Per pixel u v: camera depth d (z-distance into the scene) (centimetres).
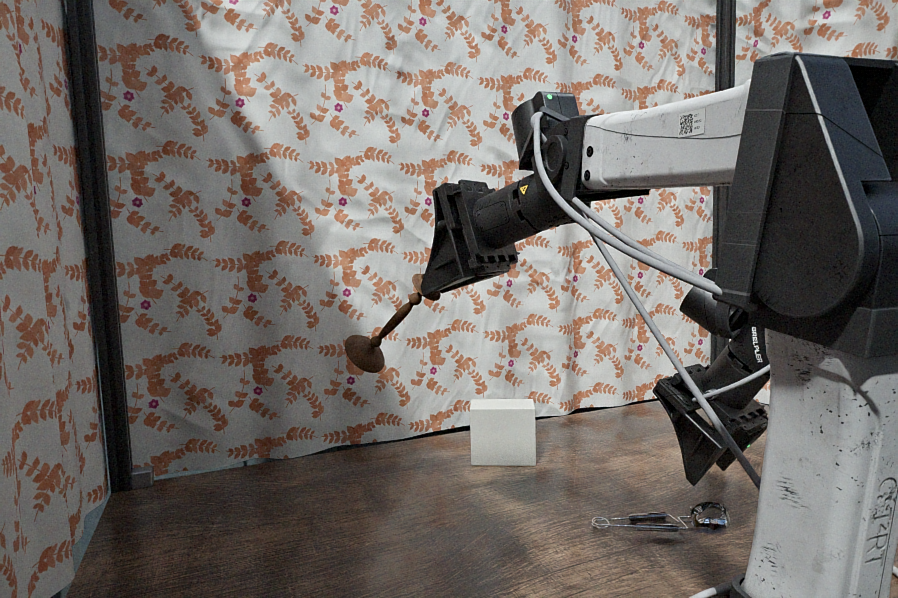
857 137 25.7
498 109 116.1
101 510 117.0
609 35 123.9
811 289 26.3
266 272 102.3
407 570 68.7
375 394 112.1
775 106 27.2
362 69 106.0
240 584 66.9
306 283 105.3
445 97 113.2
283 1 99.8
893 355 26.3
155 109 94.6
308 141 104.0
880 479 27.8
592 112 124.9
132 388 95.9
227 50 98.5
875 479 27.7
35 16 74.5
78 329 85.2
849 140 25.5
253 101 99.5
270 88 99.8
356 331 110.0
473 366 120.3
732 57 131.1
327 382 109.4
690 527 76.9
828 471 28.4
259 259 102.3
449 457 103.9
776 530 31.5
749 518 78.8
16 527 56.4
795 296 27.1
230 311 101.9
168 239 96.9
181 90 95.4
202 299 99.2
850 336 25.8
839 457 27.8
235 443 103.8
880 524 28.5
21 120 63.4
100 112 89.4
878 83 29.2
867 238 24.1
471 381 120.6
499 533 76.7
